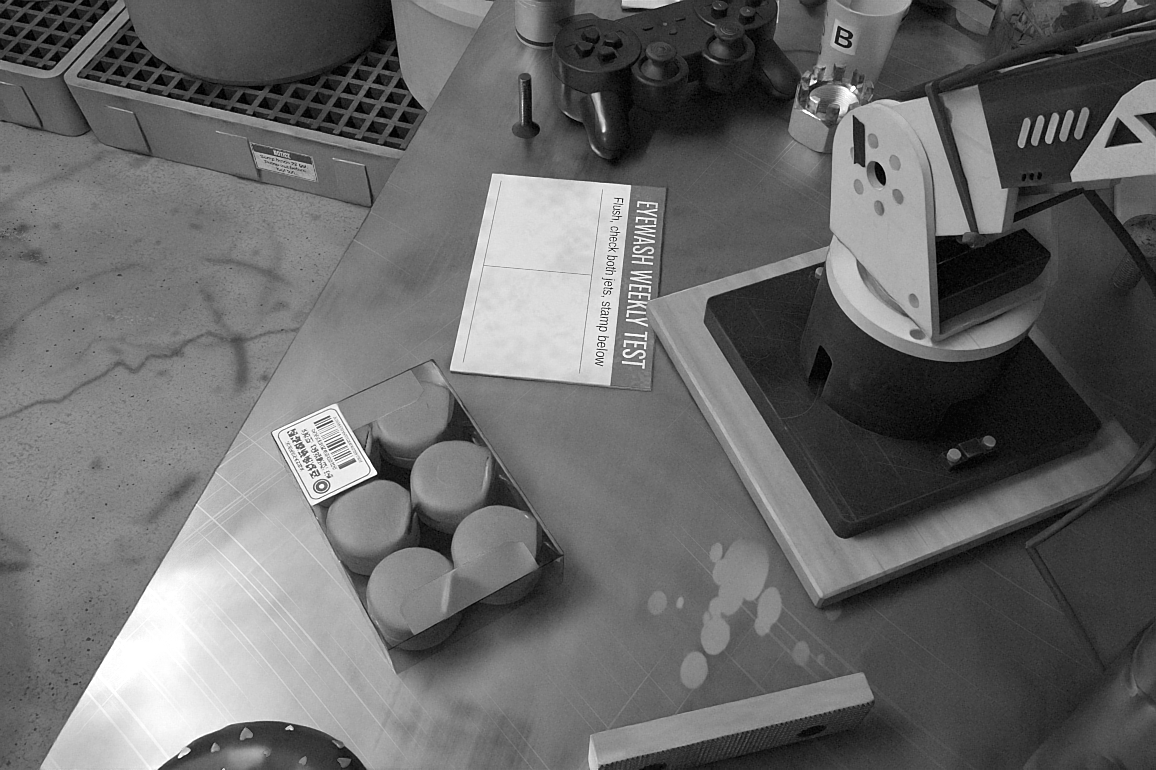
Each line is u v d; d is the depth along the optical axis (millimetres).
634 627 470
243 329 1720
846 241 463
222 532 494
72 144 1975
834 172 452
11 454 1572
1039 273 453
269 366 1677
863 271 471
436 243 606
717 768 434
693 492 511
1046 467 505
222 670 455
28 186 1907
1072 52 386
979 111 370
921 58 714
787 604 477
